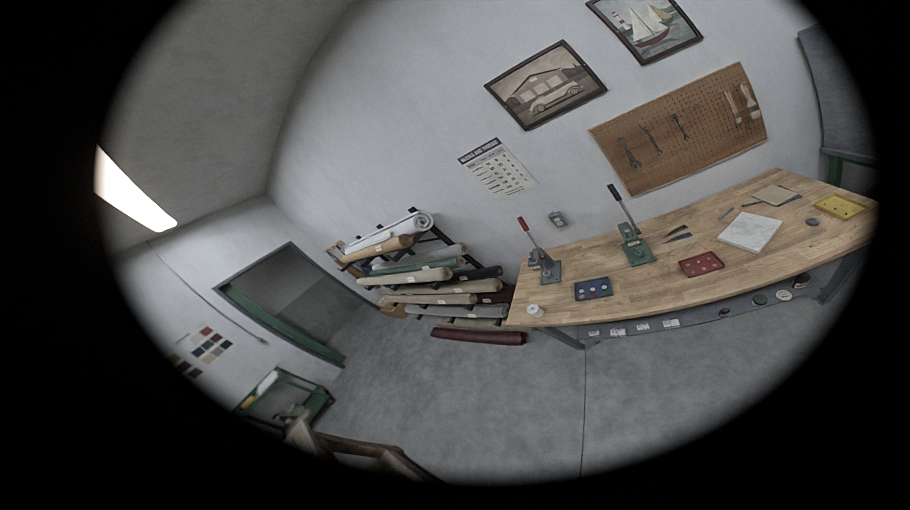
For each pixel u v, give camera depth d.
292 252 3.042
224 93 0.703
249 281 2.134
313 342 1.695
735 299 0.622
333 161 1.404
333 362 1.586
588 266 0.910
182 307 0.812
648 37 0.541
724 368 0.410
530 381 0.896
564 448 0.370
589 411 0.543
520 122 0.890
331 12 0.703
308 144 1.399
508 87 0.824
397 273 1.501
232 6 0.335
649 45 0.559
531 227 1.215
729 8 0.346
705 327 0.670
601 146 0.840
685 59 0.544
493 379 1.012
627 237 0.746
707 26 0.430
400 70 0.901
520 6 0.610
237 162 1.327
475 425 0.646
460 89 0.890
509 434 0.535
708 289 0.438
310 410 0.845
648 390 0.521
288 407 0.817
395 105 1.019
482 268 1.463
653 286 0.593
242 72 0.684
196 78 0.489
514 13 0.634
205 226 1.429
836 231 0.228
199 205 1.264
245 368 0.872
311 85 1.084
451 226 1.397
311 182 1.668
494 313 1.285
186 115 0.593
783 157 0.554
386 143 1.171
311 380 1.234
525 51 0.724
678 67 0.573
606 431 0.395
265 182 2.058
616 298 0.644
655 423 0.337
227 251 1.524
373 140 1.186
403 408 0.891
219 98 0.702
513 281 1.584
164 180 0.724
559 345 1.113
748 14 0.325
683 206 0.873
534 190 1.076
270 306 2.149
